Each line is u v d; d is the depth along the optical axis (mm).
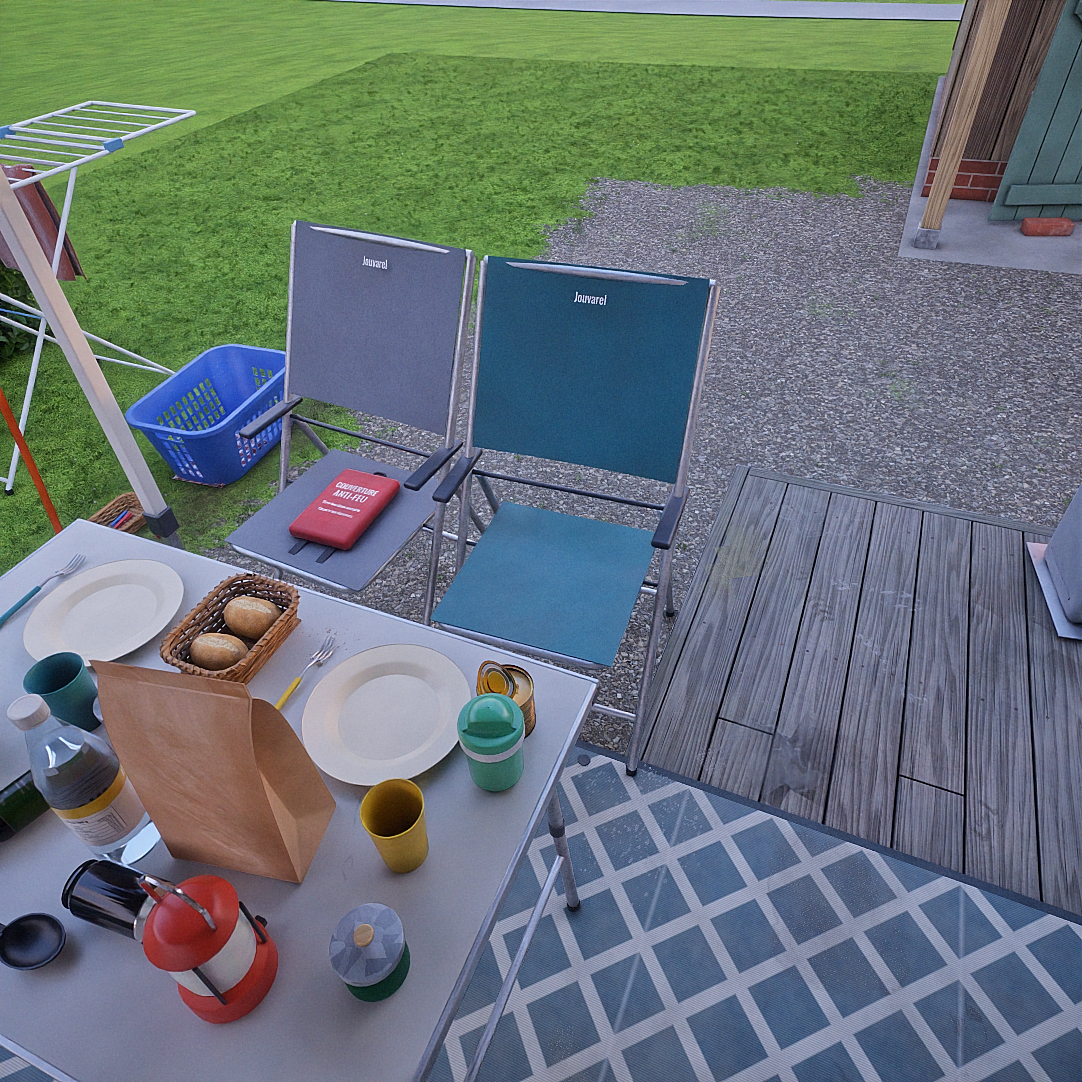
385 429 3022
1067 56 3710
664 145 5591
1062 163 4000
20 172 2670
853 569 2347
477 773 1030
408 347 1808
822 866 1681
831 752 1888
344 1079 828
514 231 4501
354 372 1890
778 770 1858
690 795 1814
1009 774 1830
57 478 2867
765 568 2365
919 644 2124
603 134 5863
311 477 2056
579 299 1612
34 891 993
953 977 1515
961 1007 1478
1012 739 1898
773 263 4013
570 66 7597
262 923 922
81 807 909
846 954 1551
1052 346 3263
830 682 2042
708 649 2140
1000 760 1858
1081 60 3714
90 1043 865
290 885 982
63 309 1309
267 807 881
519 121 6229
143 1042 863
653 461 1640
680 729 1952
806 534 2471
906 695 2004
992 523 2474
